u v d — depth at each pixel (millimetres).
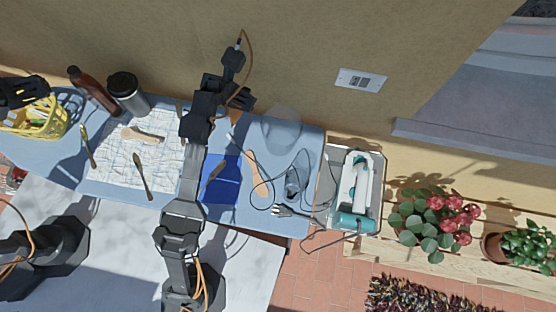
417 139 954
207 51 835
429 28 620
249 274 1058
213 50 826
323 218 954
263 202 954
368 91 854
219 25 735
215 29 750
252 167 978
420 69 734
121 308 1019
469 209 1042
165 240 701
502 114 950
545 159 912
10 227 1093
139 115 1014
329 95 909
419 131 928
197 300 876
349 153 942
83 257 1058
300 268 1737
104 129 1021
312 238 1788
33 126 1017
